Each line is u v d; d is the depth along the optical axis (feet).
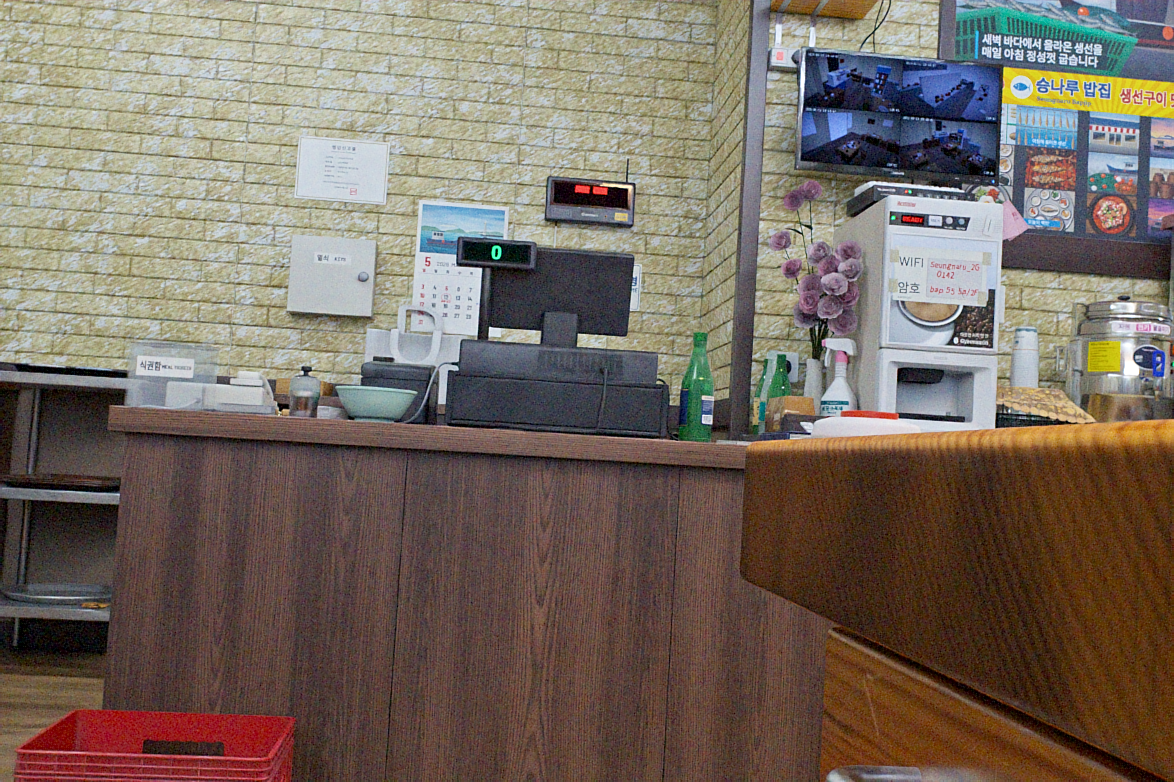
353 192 13.394
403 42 13.554
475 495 7.254
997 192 11.639
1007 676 1.188
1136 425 1.001
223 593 7.091
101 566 12.950
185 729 6.866
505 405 7.392
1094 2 11.835
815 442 1.947
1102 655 1.013
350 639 7.142
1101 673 1.013
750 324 11.318
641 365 7.580
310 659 7.115
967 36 11.698
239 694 7.068
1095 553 1.035
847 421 2.207
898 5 11.696
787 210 11.485
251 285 13.281
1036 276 11.672
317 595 7.139
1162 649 0.926
